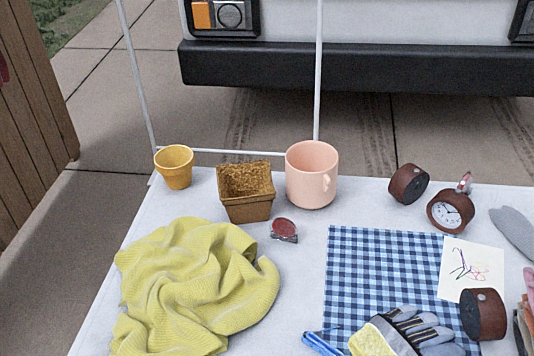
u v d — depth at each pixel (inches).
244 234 47.33
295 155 55.03
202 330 40.69
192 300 43.34
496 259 47.61
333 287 46.04
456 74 91.41
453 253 48.41
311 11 91.10
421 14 88.20
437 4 86.52
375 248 49.50
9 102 87.11
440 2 86.20
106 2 193.27
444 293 44.83
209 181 59.24
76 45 162.94
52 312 80.22
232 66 98.00
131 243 51.49
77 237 93.30
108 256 89.10
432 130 114.19
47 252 90.69
